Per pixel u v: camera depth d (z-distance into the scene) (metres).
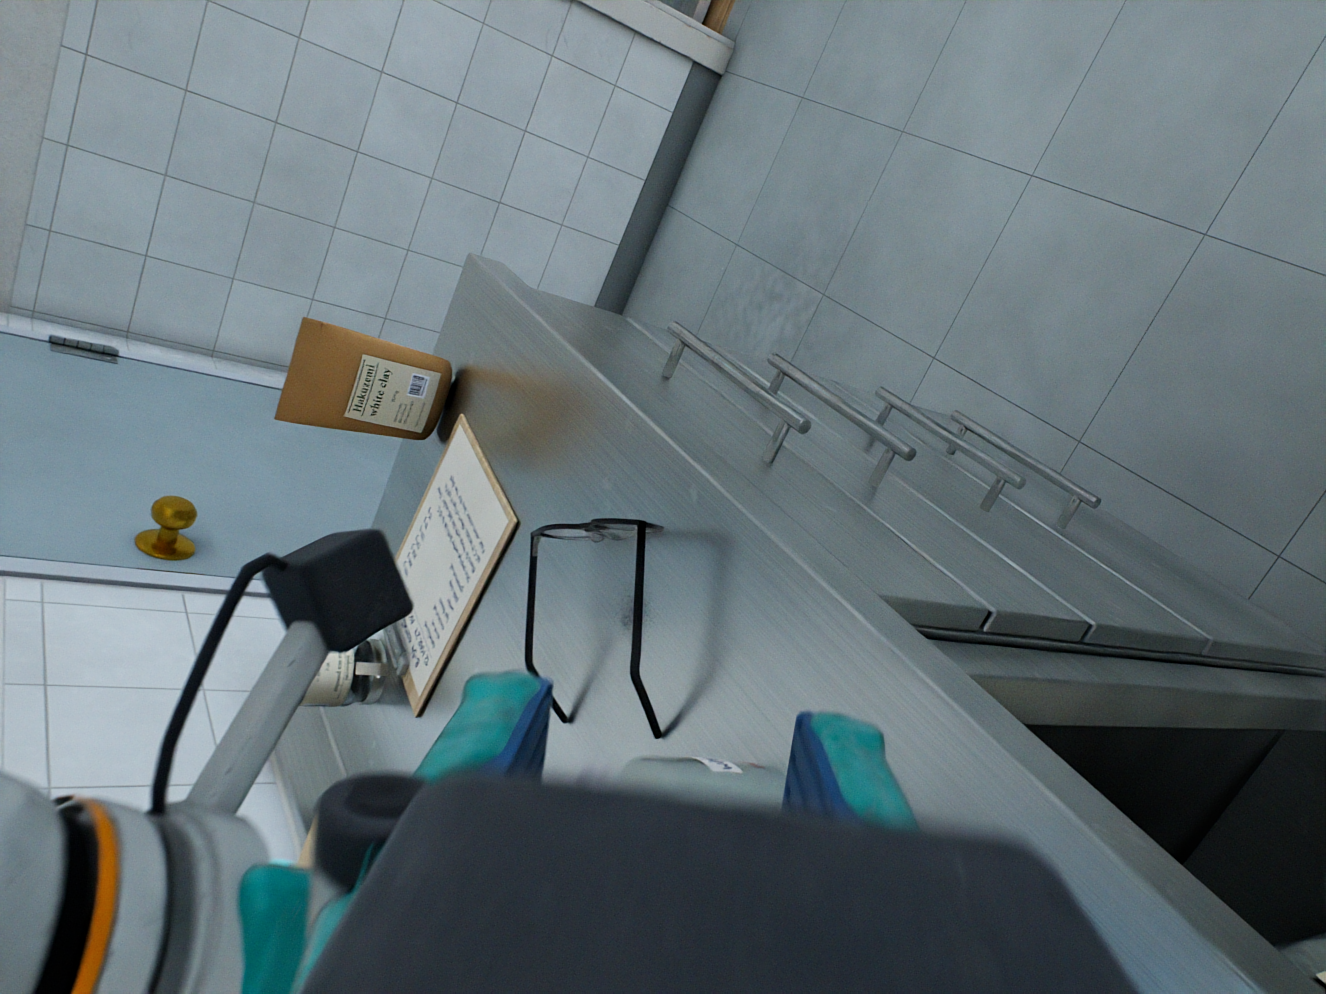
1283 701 0.857
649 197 2.233
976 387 1.536
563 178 2.120
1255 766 1.029
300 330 0.887
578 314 0.957
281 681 0.231
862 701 0.523
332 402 0.925
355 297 2.041
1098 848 0.414
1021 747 0.464
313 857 0.112
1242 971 0.367
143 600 1.208
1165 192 1.338
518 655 0.808
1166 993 0.385
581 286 2.268
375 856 0.105
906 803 0.133
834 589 0.552
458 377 0.969
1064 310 1.434
